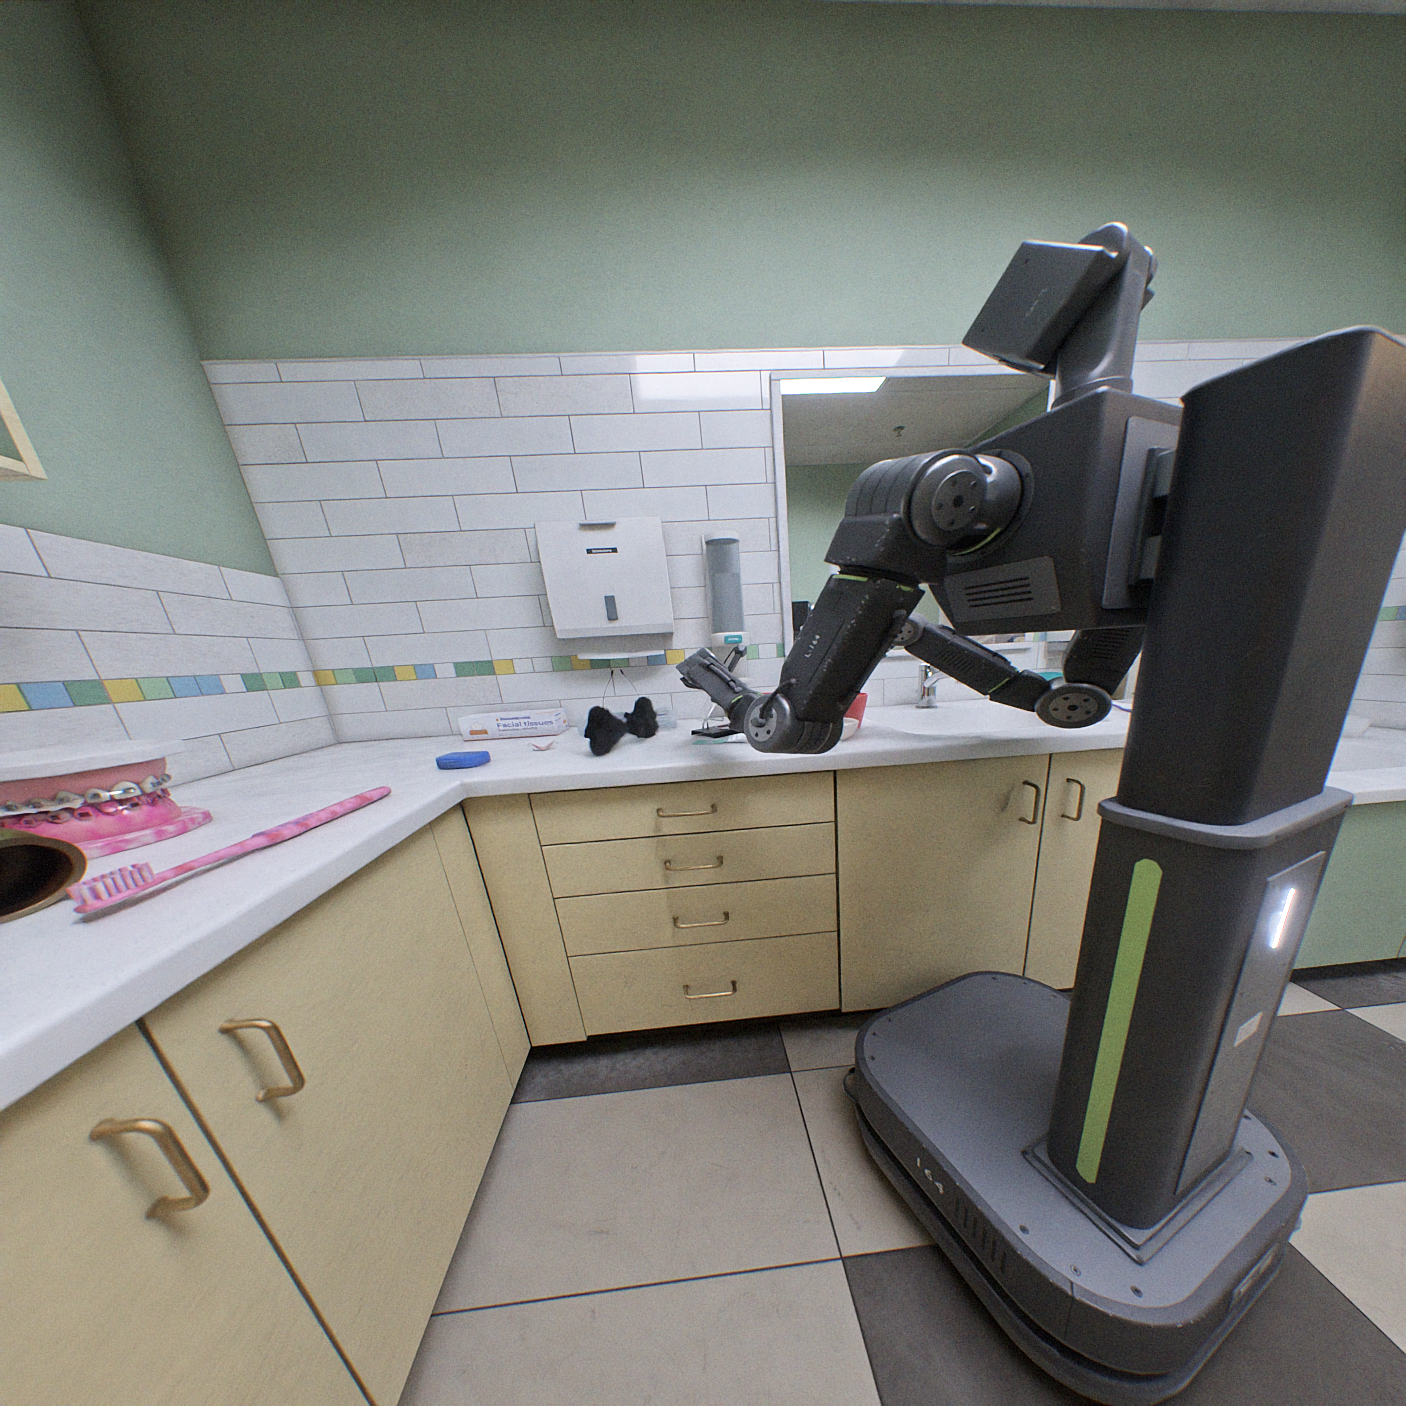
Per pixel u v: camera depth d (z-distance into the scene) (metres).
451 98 0.923
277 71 0.894
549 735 1.168
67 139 0.811
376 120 0.924
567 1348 0.590
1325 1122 0.801
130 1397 0.292
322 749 1.174
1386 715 1.386
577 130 0.951
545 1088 0.953
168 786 0.837
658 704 1.303
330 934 0.488
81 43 0.851
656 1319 0.611
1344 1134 0.781
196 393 0.988
